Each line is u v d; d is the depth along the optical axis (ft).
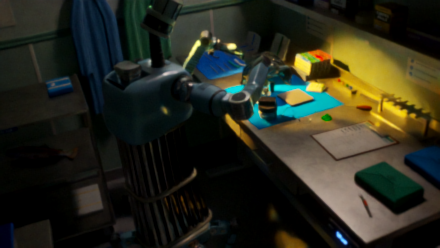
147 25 6.209
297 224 9.096
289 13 9.969
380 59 7.516
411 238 7.875
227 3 10.119
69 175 8.092
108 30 9.073
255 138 6.740
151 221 7.174
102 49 9.229
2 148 9.166
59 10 8.803
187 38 10.130
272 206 9.662
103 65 9.366
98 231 9.376
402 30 6.412
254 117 7.175
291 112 7.226
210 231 8.053
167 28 6.258
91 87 9.497
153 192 6.926
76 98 8.102
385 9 6.304
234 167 10.808
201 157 11.606
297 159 6.031
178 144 6.923
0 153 8.989
